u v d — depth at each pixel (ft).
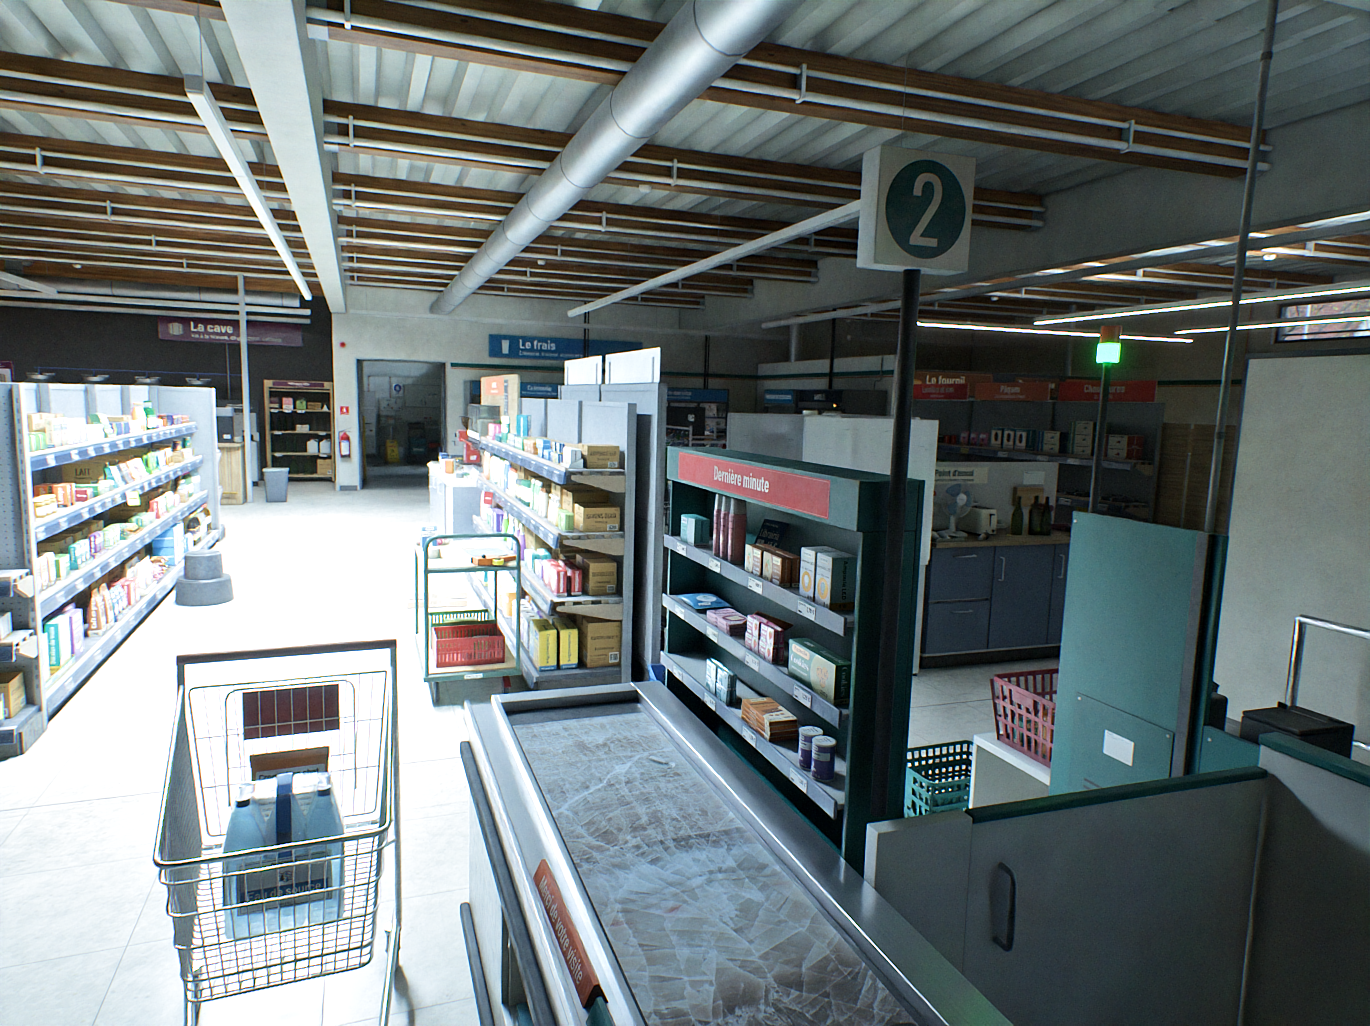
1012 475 22.177
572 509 17.858
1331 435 12.743
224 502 44.038
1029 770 9.564
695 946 5.006
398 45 14.315
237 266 44.626
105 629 19.284
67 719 15.579
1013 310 52.694
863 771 5.781
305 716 8.493
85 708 16.119
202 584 23.712
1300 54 16.442
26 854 11.144
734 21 10.514
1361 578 12.408
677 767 7.414
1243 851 6.678
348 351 50.932
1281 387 13.402
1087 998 6.319
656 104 13.410
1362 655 12.420
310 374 56.394
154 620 22.207
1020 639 20.532
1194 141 19.811
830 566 5.879
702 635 9.260
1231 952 6.782
